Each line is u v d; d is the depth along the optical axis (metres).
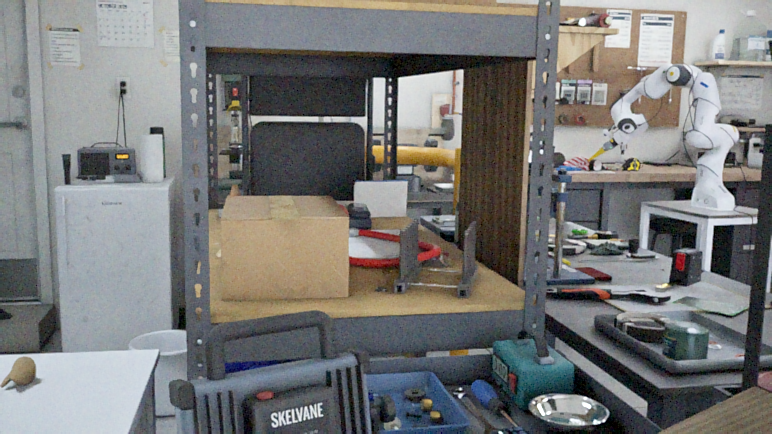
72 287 3.439
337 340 1.235
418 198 3.689
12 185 3.901
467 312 1.280
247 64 2.312
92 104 3.876
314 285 1.302
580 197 3.905
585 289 1.524
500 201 1.715
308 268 1.296
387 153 2.448
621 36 4.397
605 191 3.906
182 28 1.111
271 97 2.385
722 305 1.472
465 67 1.704
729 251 4.139
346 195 2.488
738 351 1.206
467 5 1.199
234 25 1.127
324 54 2.290
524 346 1.172
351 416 0.692
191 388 0.616
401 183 2.231
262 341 1.210
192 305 1.175
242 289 1.281
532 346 1.173
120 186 3.478
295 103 2.404
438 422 1.059
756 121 4.696
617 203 4.582
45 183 3.872
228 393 0.635
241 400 0.641
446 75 4.241
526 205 1.595
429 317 1.263
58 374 1.353
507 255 1.677
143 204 3.449
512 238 1.646
